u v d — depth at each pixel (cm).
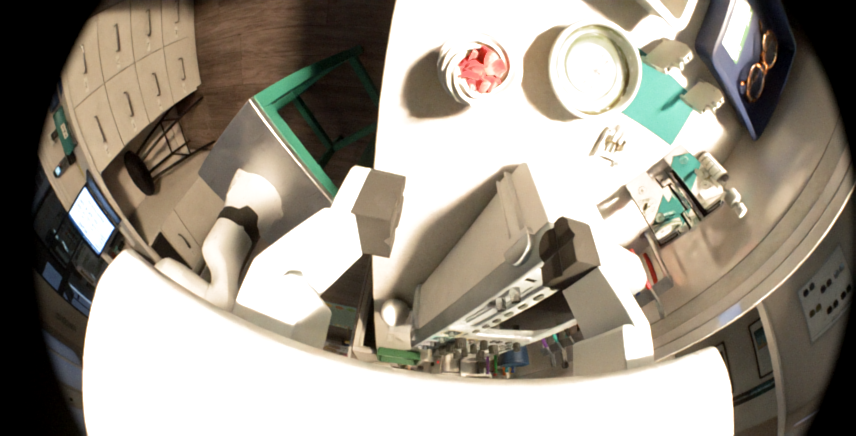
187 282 26.0
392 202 5.3
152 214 68.1
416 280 46.6
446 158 25.4
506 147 23.9
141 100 32.6
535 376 62.6
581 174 25.6
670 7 7.3
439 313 34.1
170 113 74.6
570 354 51.3
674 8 7.0
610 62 14.4
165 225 71.0
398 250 39.0
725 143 16.4
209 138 104.6
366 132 100.5
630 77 14.2
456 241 36.5
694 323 21.4
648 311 32.7
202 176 44.9
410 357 97.0
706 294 21.0
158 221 68.3
